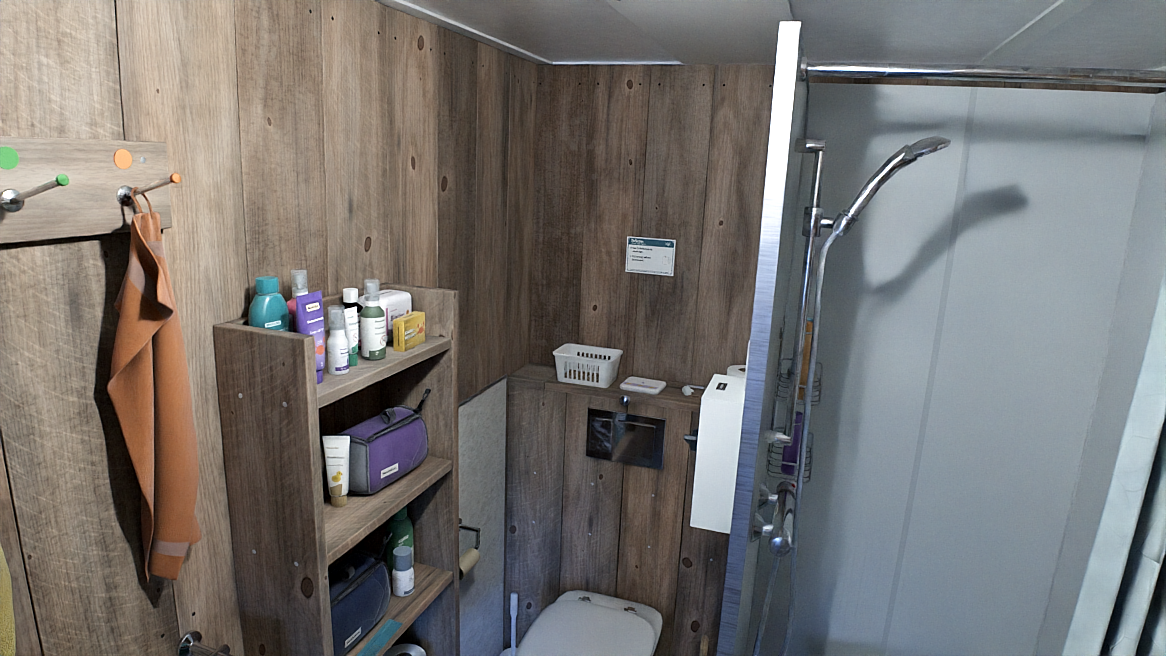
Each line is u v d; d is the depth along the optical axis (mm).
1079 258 1773
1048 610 1956
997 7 1186
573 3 1354
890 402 2005
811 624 2221
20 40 749
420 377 1491
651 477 2107
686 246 2112
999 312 1863
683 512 2105
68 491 866
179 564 974
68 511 868
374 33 1364
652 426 2053
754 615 2279
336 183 1311
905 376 1977
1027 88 1739
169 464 936
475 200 1856
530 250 2259
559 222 2230
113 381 882
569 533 2241
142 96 906
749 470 1249
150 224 874
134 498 962
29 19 754
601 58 2033
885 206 1905
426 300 1447
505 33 1700
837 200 1943
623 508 2159
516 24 1584
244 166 1092
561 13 1449
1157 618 1127
